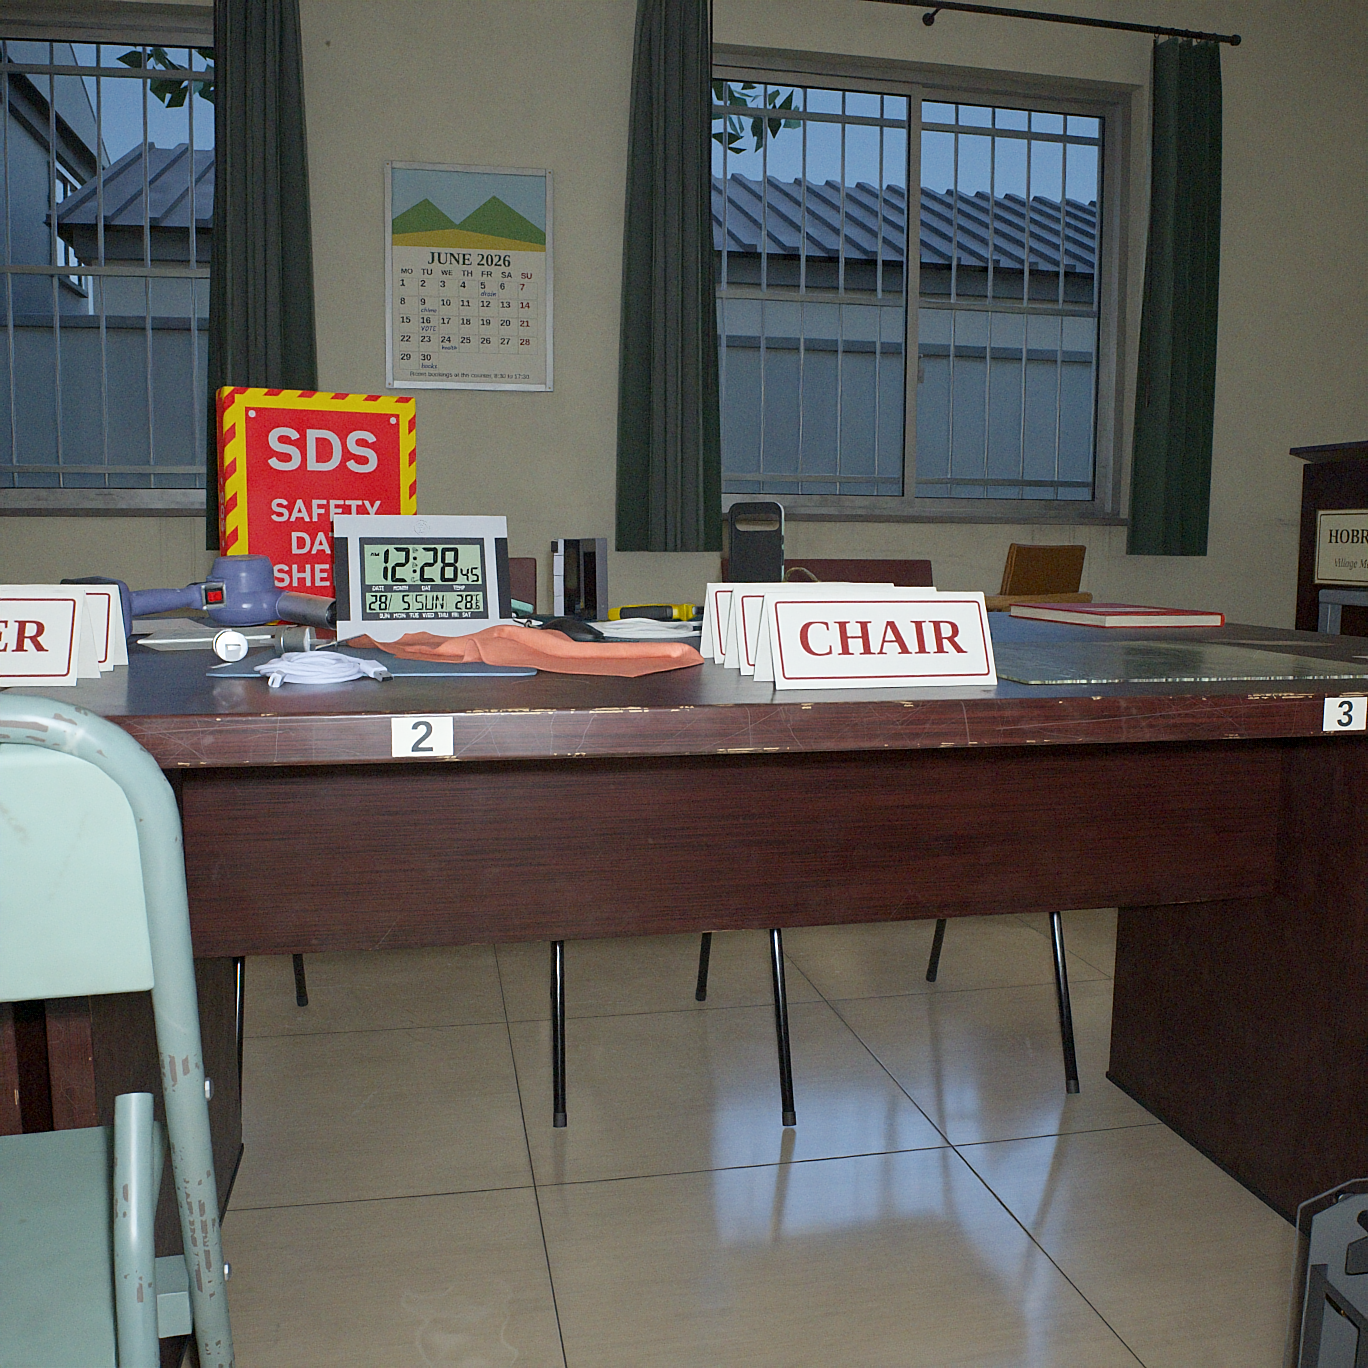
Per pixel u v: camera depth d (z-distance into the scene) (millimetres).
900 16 3823
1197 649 1349
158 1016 634
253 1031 2211
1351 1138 1478
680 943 2732
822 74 3882
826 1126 1872
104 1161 891
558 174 3674
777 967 1897
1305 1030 1562
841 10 3785
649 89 3645
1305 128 4136
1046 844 1552
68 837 568
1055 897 1562
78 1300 736
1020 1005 2368
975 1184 1698
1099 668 1134
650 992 2432
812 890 1496
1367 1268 811
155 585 3574
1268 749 1601
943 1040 2201
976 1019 2298
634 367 3684
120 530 3539
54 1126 1011
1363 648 1421
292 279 3483
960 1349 1340
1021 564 3334
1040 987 2465
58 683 970
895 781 1503
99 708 847
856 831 1499
